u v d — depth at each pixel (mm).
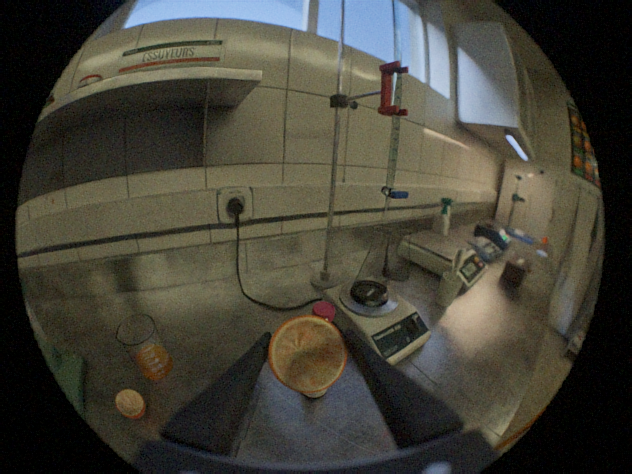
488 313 428
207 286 516
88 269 355
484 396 218
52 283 284
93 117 248
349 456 174
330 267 658
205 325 389
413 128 730
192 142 427
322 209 613
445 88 783
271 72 445
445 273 497
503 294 497
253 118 473
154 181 412
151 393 216
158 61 216
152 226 410
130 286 431
